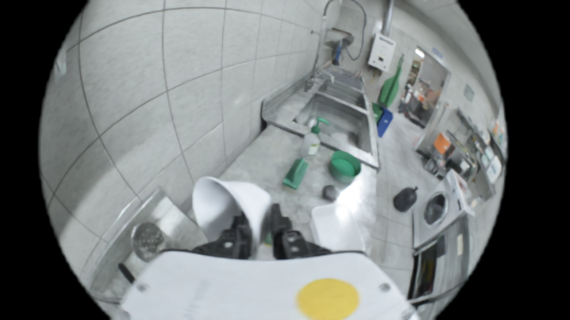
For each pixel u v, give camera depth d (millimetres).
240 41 445
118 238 201
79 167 111
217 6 279
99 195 168
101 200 174
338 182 608
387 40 1625
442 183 965
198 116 441
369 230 446
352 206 525
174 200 453
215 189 149
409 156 2349
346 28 2052
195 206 145
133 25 128
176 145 397
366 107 1259
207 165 583
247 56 523
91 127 133
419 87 3611
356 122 1229
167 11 176
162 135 336
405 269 820
